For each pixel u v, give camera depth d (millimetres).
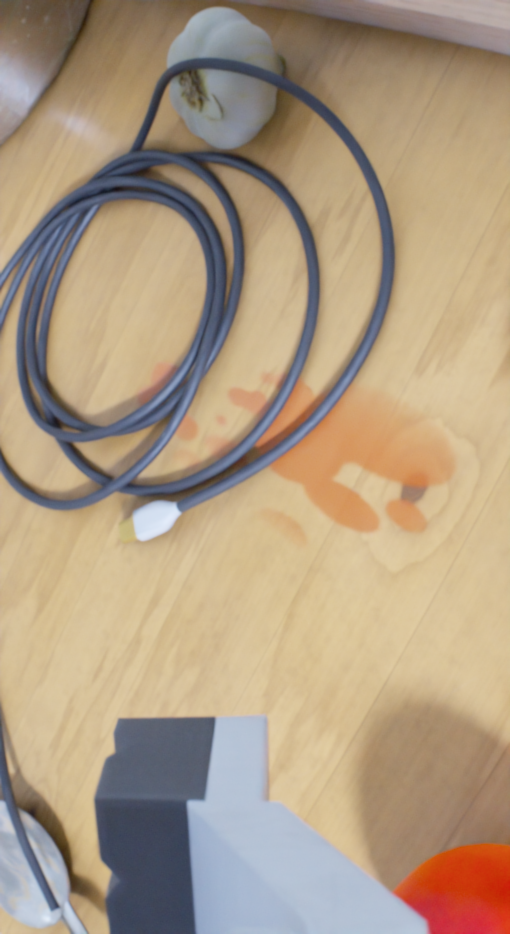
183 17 375
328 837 268
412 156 295
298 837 70
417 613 266
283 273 318
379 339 290
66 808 331
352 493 285
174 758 83
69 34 409
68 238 389
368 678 271
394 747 262
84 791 328
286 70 335
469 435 267
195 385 321
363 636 275
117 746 87
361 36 317
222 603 307
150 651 321
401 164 297
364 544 280
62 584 353
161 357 344
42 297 389
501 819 239
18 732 353
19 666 359
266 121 321
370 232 300
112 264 370
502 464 259
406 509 274
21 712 354
